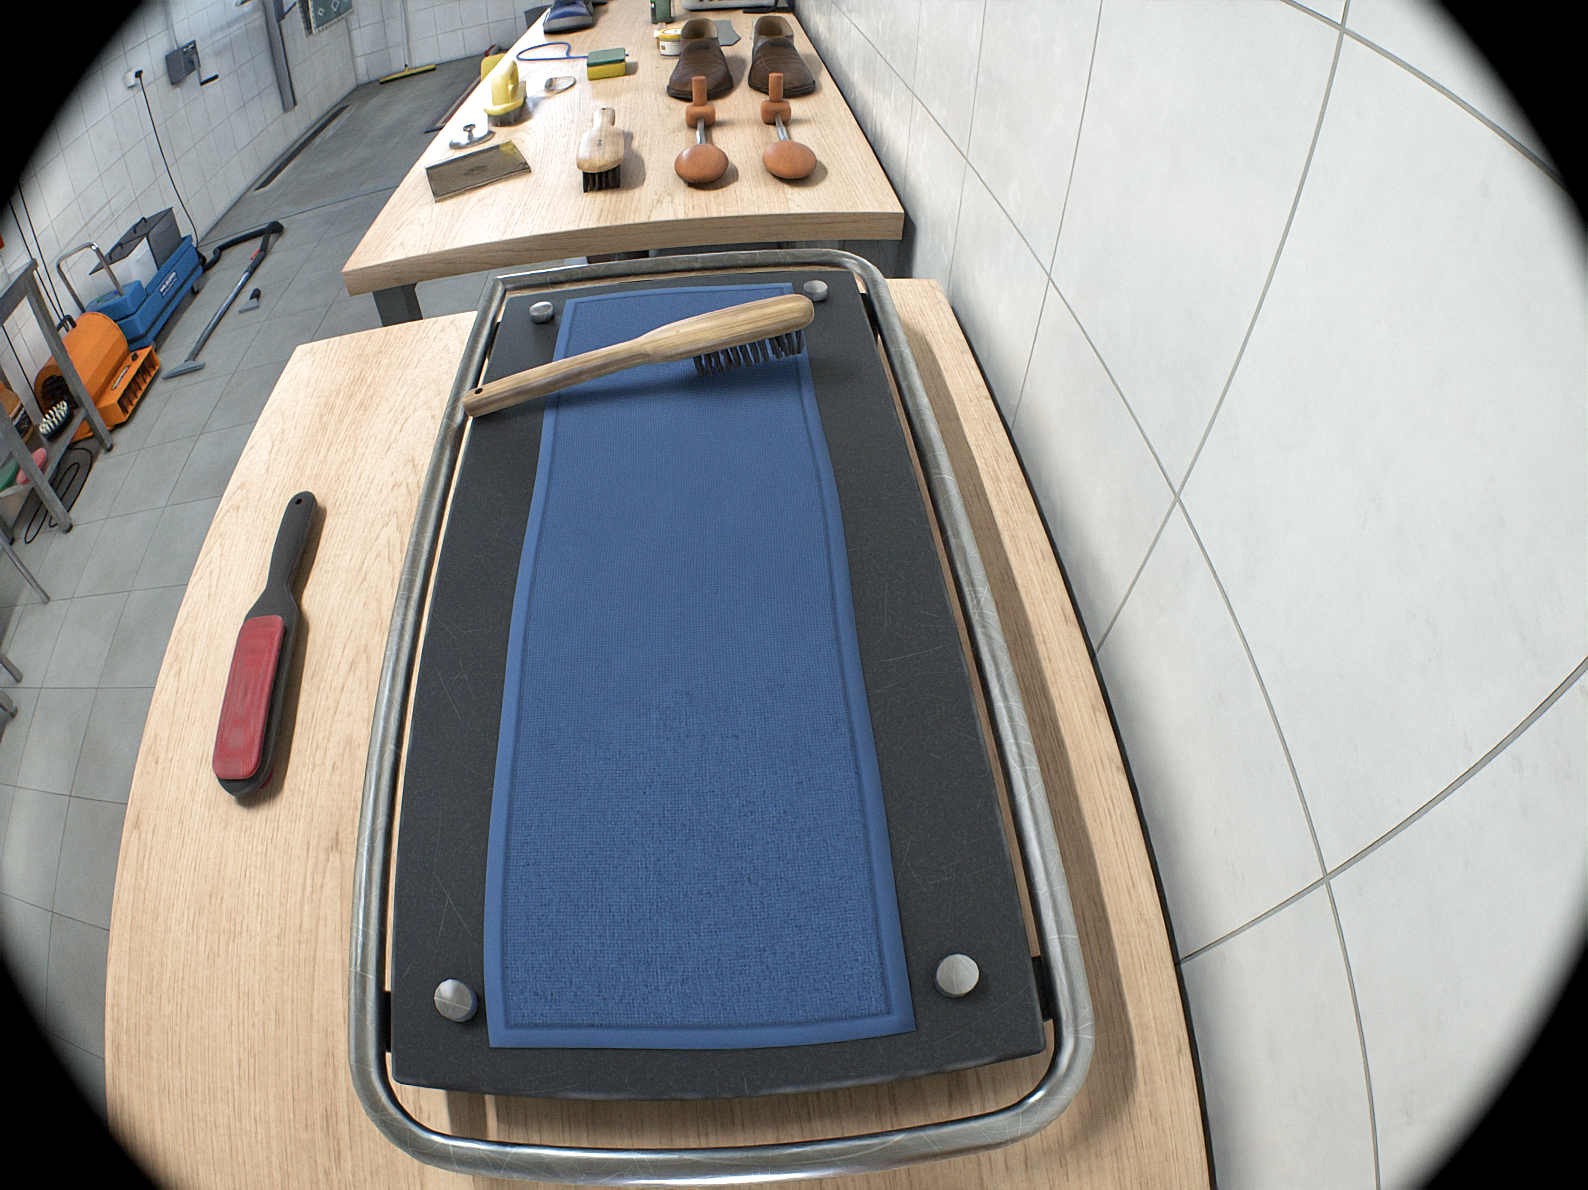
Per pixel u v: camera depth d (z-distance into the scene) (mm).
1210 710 343
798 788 340
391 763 342
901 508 439
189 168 2586
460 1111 289
